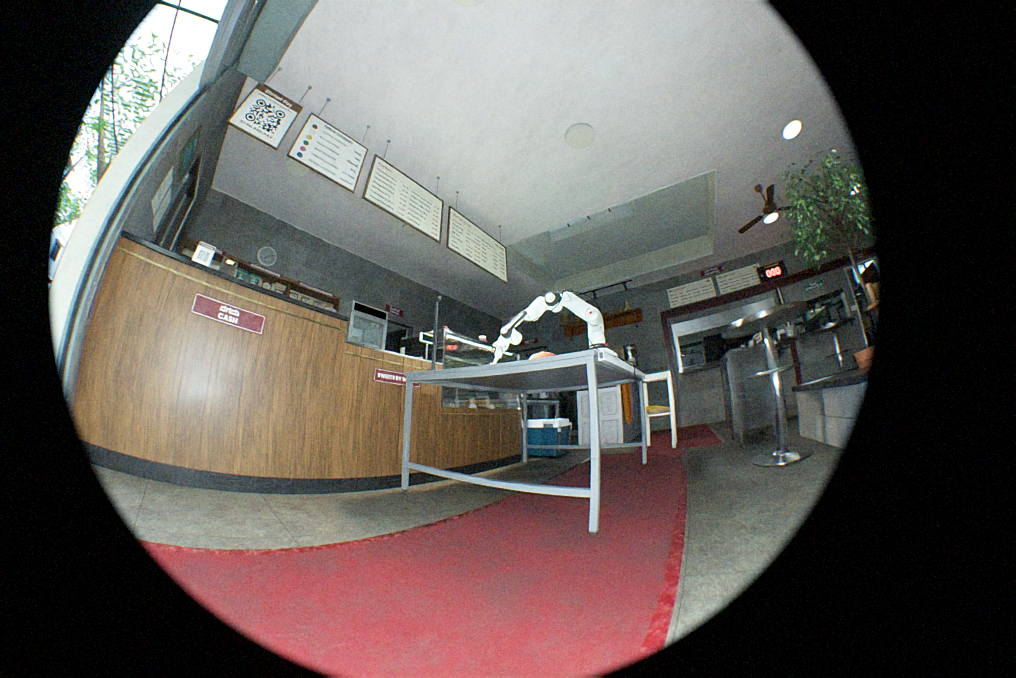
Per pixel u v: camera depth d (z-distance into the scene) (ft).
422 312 18.500
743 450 5.014
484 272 17.416
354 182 7.354
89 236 1.882
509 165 9.782
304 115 7.568
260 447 3.876
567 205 11.571
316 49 5.636
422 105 7.615
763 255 12.716
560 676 0.683
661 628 0.868
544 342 22.075
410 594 1.745
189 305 3.582
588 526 3.232
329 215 12.463
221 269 4.274
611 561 2.113
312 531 2.749
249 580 1.313
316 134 6.638
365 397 5.843
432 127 8.370
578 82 6.593
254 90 5.277
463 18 5.212
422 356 8.527
